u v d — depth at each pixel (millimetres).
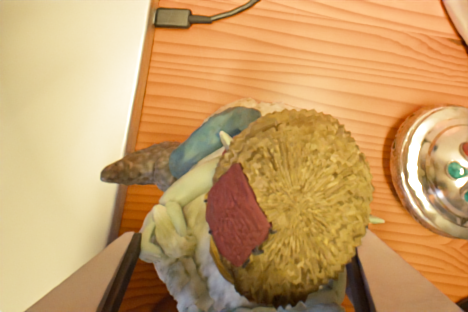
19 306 202
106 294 109
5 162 215
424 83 272
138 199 234
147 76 250
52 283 206
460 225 216
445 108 235
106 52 233
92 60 231
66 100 225
